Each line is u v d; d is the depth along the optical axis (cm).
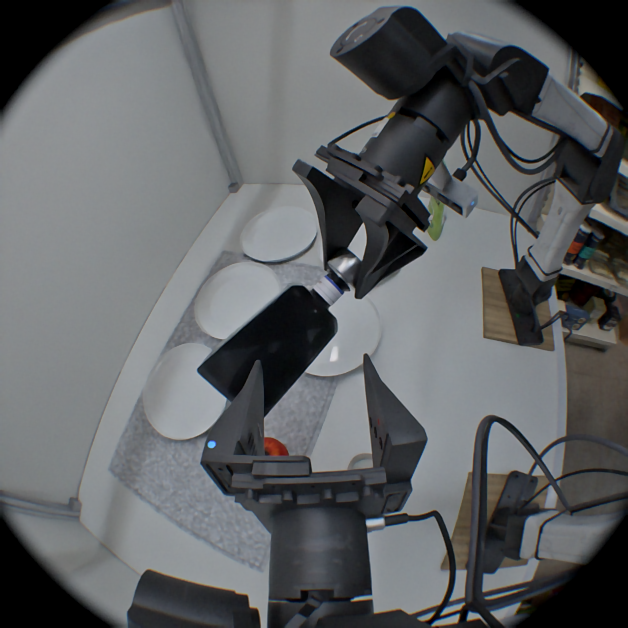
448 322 57.1
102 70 31.6
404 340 56.6
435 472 42.4
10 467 26.4
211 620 6.3
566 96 13.0
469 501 37.2
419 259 66.7
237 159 86.2
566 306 115.4
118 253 55.8
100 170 44.1
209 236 81.9
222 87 62.7
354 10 36.9
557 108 14.4
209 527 41.1
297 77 57.0
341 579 9.6
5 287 28.8
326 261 27.8
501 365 50.2
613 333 112.3
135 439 51.6
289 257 69.4
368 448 46.8
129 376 60.5
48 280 38.7
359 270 25.7
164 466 48.1
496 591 10.9
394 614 6.4
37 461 34.5
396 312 60.1
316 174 19.8
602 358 119.2
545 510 23.1
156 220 65.1
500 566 28.2
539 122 20.5
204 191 80.4
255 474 13.1
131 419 54.2
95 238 48.4
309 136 72.9
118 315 59.2
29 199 29.8
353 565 10.5
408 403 49.9
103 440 52.1
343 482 12.5
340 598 9.3
